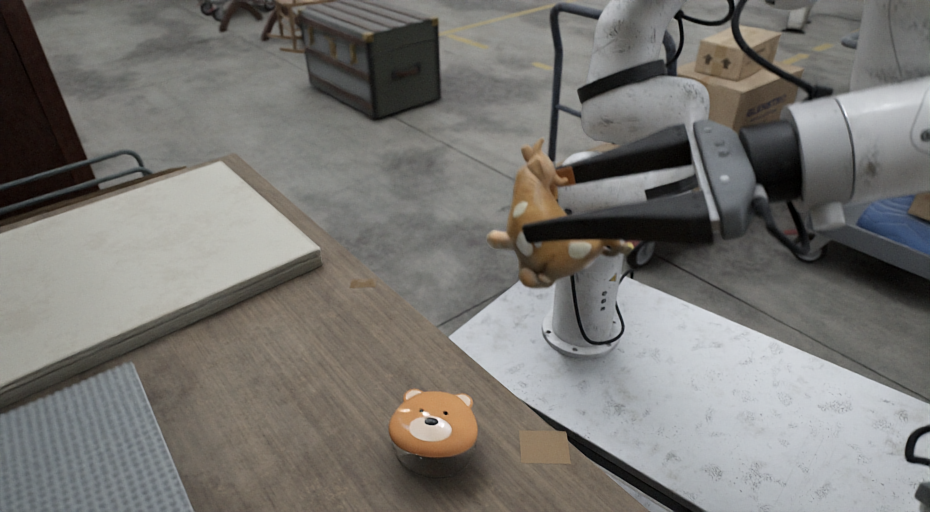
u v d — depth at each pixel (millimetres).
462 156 3305
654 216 411
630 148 501
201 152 3506
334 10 3923
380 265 2532
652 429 841
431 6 5993
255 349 903
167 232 1113
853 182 399
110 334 891
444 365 860
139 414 746
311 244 1059
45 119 2192
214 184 1255
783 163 410
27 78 2102
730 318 2175
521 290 1100
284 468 733
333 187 3091
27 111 2147
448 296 2348
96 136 3774
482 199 2926
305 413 801
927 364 1955
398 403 808
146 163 3425
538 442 747
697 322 1011
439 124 3663
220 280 986
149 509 639
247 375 861
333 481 716
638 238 428
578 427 850
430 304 2315
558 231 455
